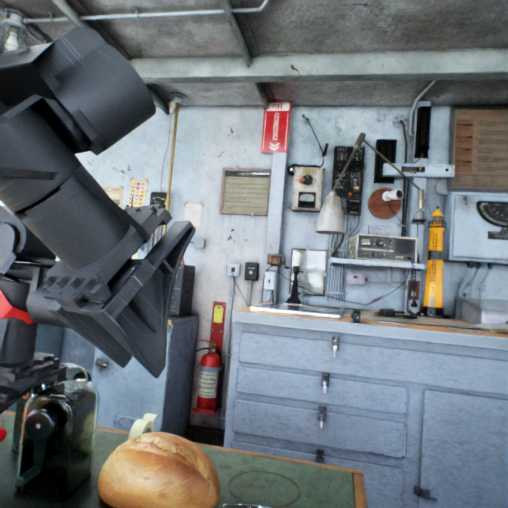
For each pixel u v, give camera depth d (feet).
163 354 1.109
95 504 1.710
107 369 8.399
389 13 6.231
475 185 8.866
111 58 0.924
